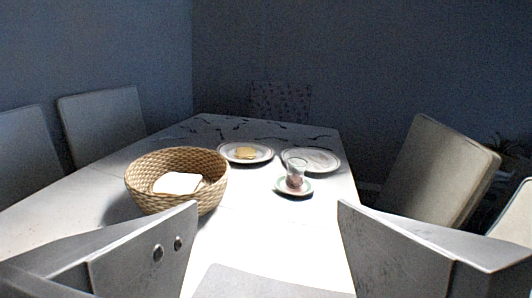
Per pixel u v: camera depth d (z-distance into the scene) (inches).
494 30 43.11
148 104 53.94
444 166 19.17
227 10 60.51
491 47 45.48
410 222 2.21
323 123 72.99
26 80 23.46
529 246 7.57
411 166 26.63
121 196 18.97
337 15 58.35
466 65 50.80
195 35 66.38
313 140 37.58
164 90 59.44
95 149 34.37
